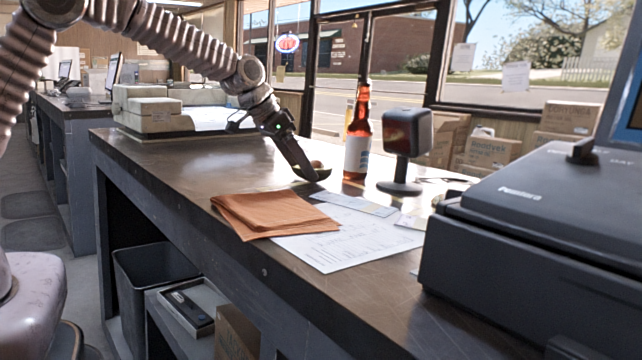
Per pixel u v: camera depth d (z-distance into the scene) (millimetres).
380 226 648
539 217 356
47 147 4017
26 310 682
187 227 815
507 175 425
